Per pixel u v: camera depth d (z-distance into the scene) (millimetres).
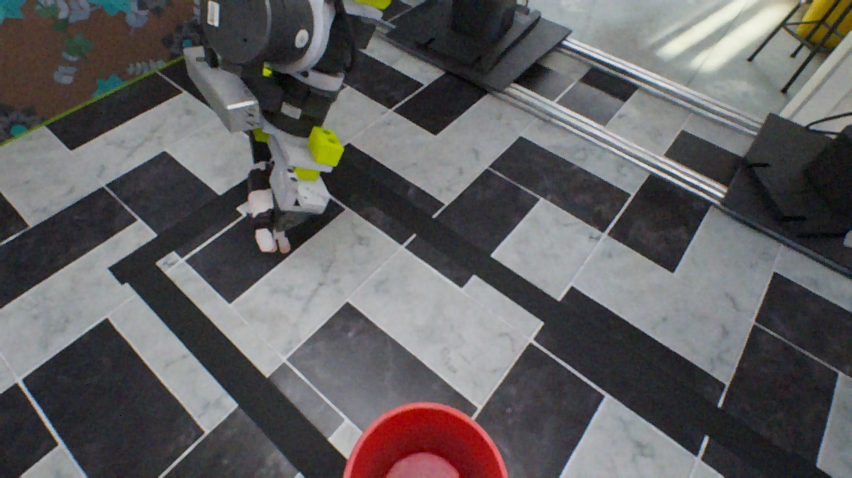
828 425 397
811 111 1161
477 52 669
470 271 481
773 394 412
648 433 388
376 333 436
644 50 2217
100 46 598
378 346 428
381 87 669
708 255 504
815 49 1890
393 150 589
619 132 626
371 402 397
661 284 480
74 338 422
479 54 666
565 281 478
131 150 574
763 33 2360
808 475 372
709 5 2524
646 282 480
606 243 510
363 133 607
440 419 313
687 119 649
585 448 380
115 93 641
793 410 404
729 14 2470
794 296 476
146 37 638
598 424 392
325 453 371
